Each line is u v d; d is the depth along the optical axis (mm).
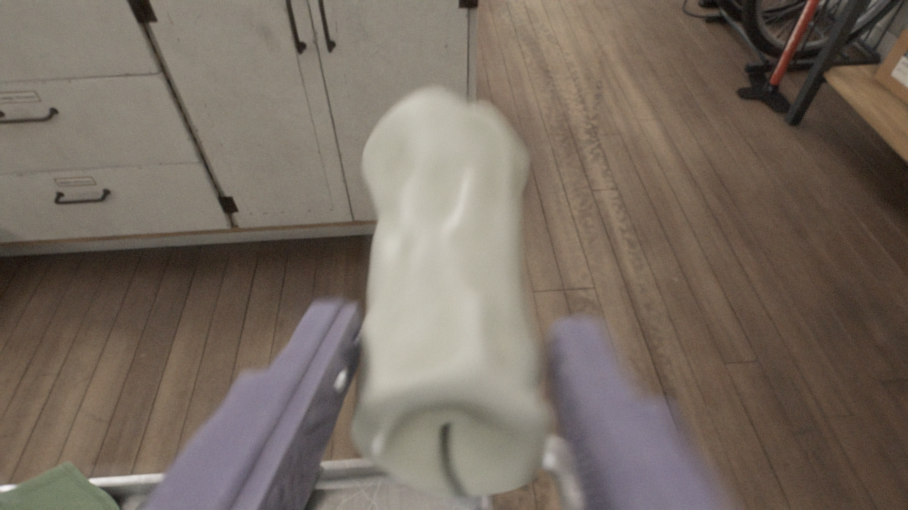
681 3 2696
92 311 1499
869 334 1419
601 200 1766
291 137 1327
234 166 1381
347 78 1220
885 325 1437
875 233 1655
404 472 126
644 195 1779
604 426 87
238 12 1093
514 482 122
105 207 1458
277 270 1587
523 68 2309
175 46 1141
